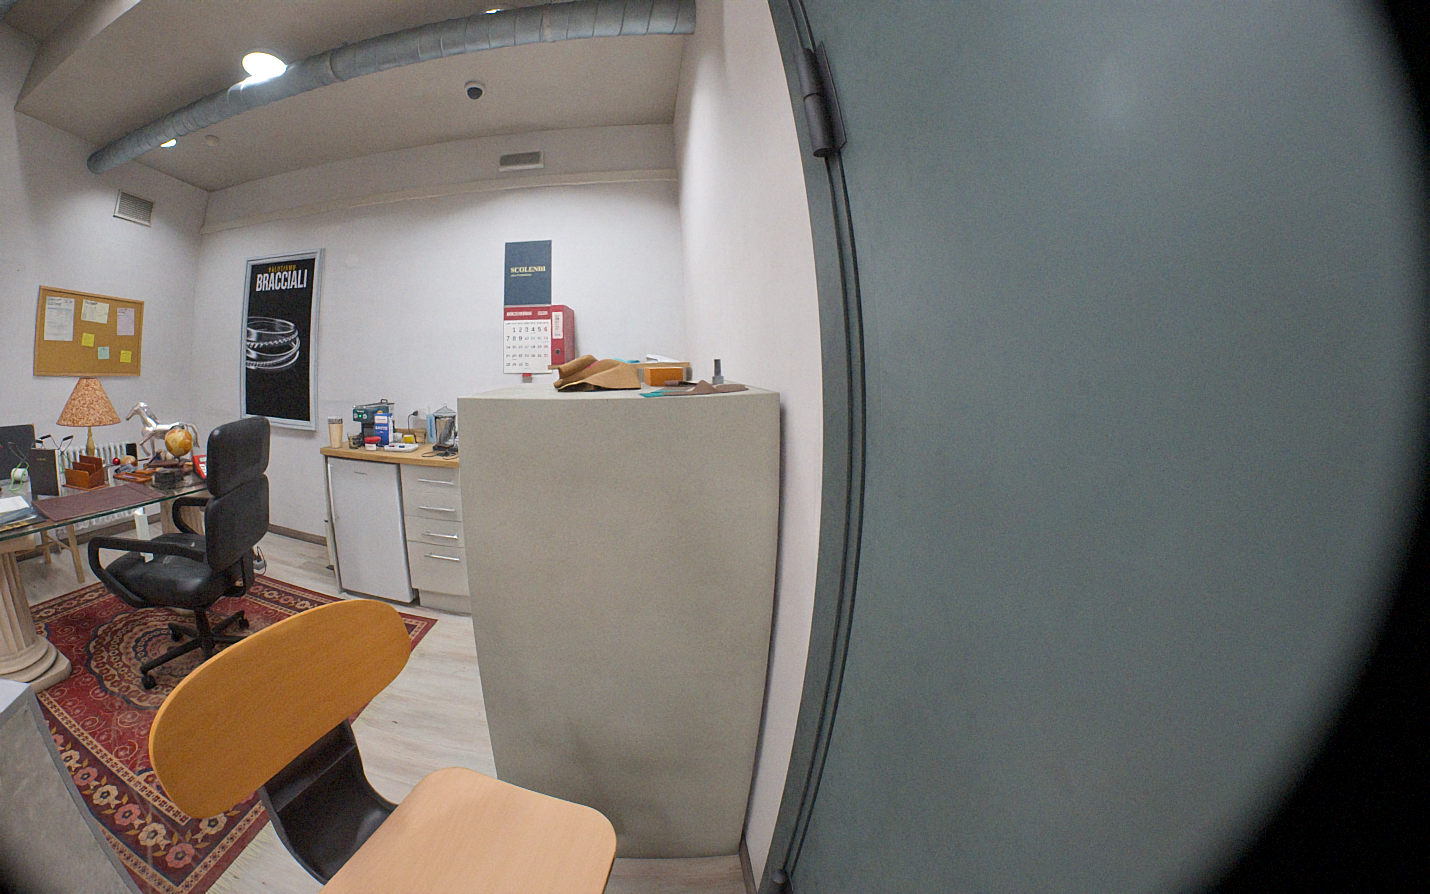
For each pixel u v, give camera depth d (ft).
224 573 3.652
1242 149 0.210
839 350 1.676
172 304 8.185
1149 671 0.264
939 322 1.026
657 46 5.987
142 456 6.864
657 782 2.114
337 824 1.000
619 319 8.047
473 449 2.481
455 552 6.054
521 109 7.710
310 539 7.941
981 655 0.668
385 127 7.804
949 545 0.895
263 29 4.416
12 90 3.288
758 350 3.035
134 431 6.744
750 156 2.978
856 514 1.481
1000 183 0.747
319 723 1.096
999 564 0.697
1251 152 0.197
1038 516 0.612
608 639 2.291
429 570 6.044
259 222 8.872
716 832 2.000
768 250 2.716
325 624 1.372
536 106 7.640
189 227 8.665
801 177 2.049
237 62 4.899
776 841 1.447
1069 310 0.579
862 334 1.543
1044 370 0.644
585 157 8.452
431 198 8.604
